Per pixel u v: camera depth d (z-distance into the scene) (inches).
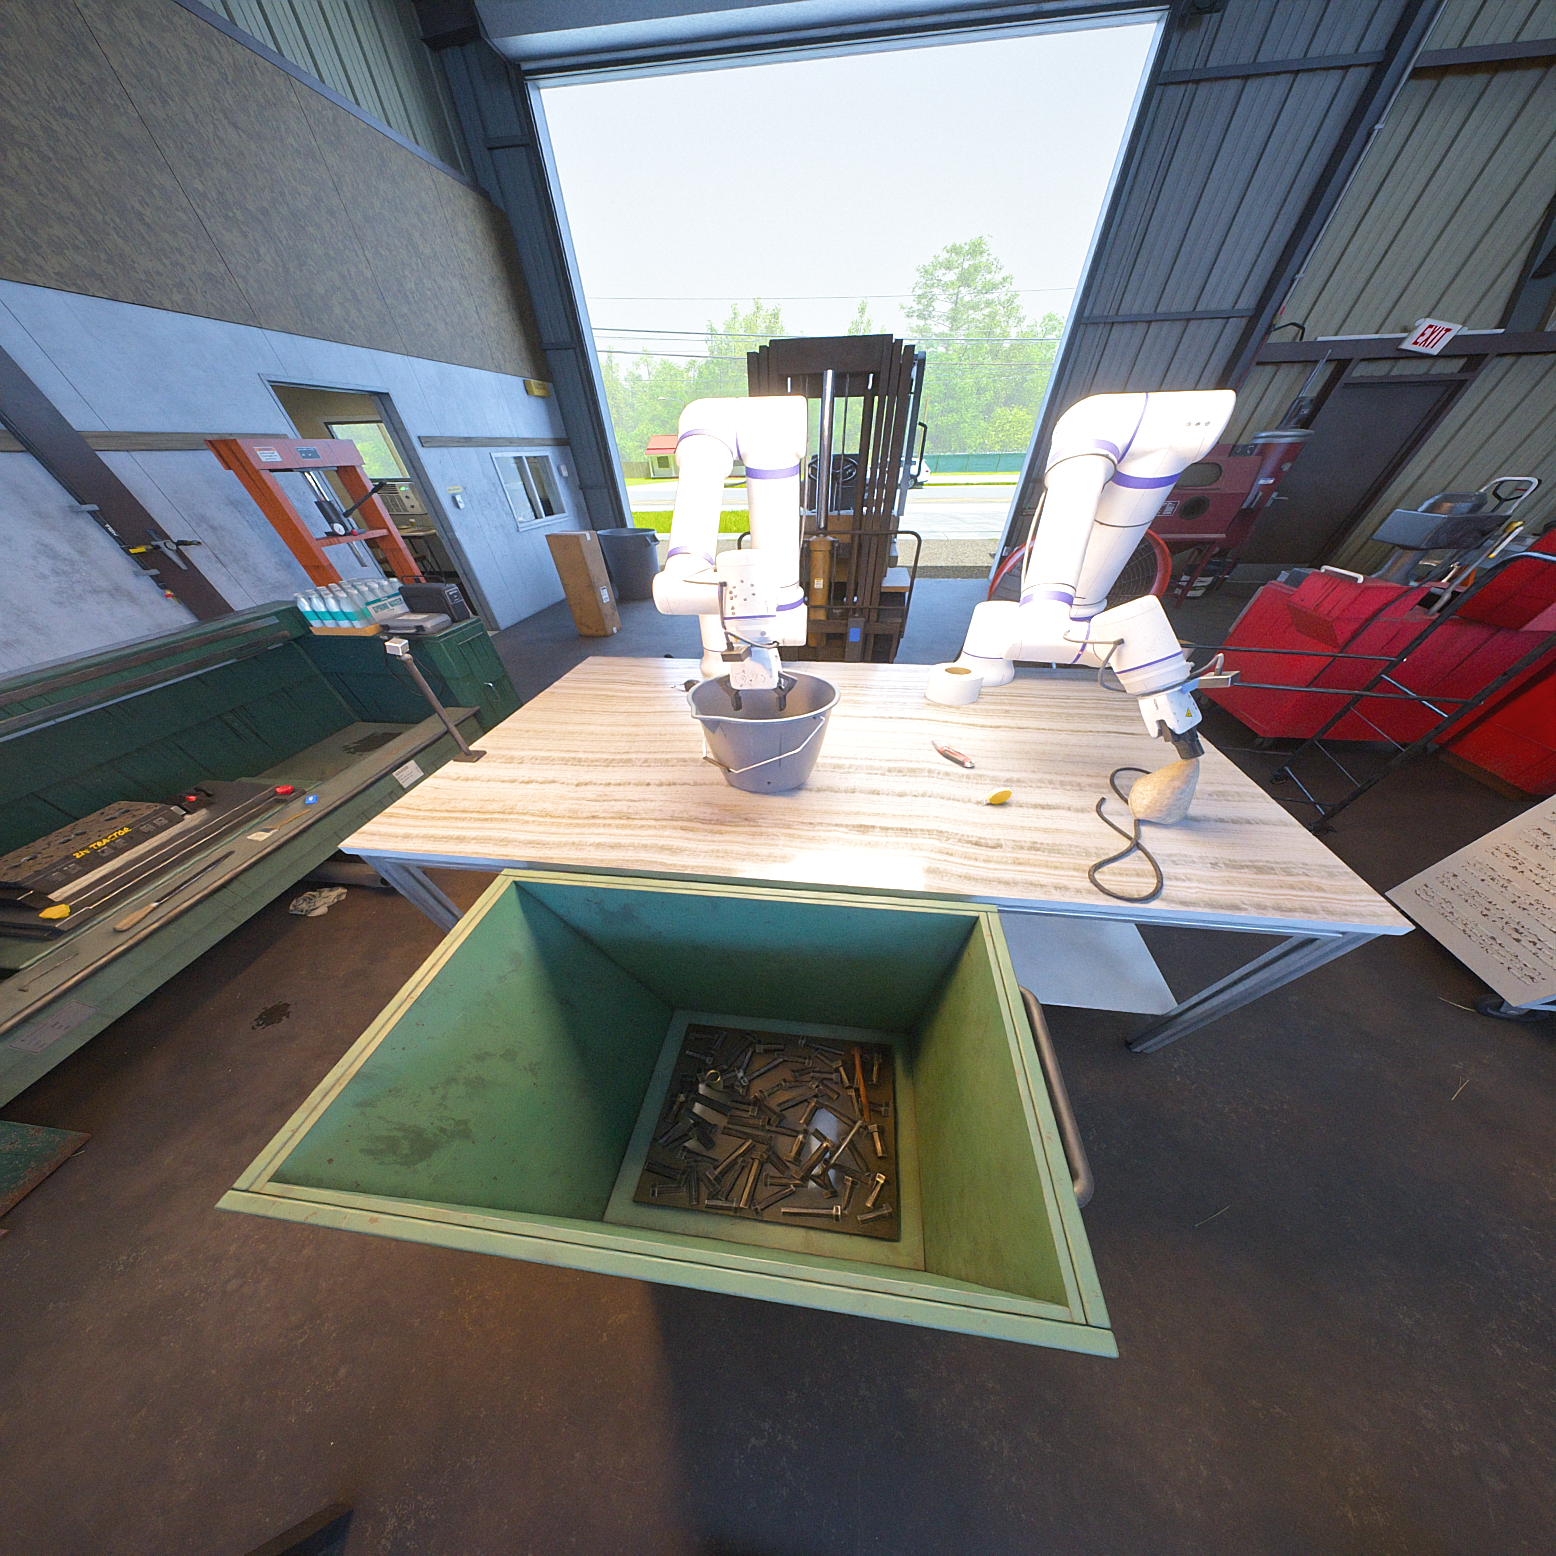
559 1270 42.56
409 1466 34.47
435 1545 31.96
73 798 67.85
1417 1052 56.07
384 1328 39.94
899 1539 31.81
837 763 50.65
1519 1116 50.66
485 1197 30.94
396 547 129.05
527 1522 32.58
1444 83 137.34
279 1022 61.72
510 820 43.89
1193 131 147.47
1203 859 38.15
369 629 87.95
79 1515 33.13
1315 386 185.00
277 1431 35.82
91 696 64.43
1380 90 135.49
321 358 122.32
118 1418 36.45
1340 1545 31.34
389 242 135.48
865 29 136.49
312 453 105.75
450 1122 29.60
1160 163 146.64
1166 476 41.95
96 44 83.38
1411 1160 47.79
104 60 84.38
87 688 64.35
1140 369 186.81
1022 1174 22.88
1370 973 64.35
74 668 63.14
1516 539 140.03
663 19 133.05
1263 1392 36.40
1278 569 229.63
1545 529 143.10
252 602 113.41
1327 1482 33.23
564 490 226.56
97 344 87.11
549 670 158.71
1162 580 137.58
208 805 69.35
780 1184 40.66
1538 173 146.18
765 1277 18.83
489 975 33.57
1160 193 156.49
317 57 122.14
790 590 60.07
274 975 67.34
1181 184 154.71
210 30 96.74
